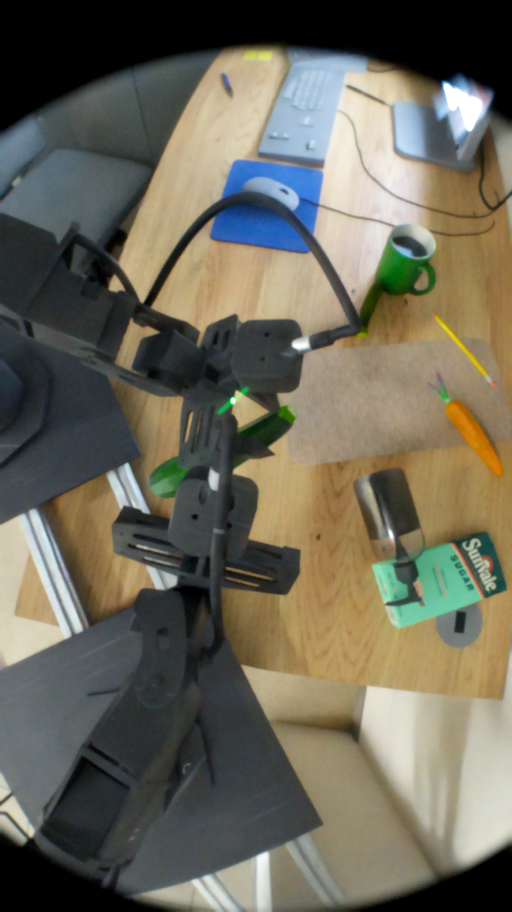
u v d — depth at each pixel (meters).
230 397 0.320
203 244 0.671
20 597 0.538
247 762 0.468
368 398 0.612
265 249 0.672
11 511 0.528
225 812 0.453
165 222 0.681
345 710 1.190
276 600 0.547
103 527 0.563
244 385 0.277
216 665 0.493
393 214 0.699
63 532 0.560
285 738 1.063
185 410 0.356
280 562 0.290
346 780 0.864
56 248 0.231
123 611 0.504
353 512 0.576
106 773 0.193
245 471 0.585
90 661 0.489
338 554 0.563
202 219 0.254
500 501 0.585
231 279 0.656
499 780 0.480
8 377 0.518
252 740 0.474
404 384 0.618
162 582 0.520
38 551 0.524
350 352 0.628
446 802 0.589
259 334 0.269
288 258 0.669
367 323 0.626
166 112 1.269
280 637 0.537
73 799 0.176
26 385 0.558
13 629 1.213
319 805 0.742
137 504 0.540
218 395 0.321
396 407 0.610
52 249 0.234
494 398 0.618
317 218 0.691
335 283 0.230
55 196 1.039
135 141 1.408
